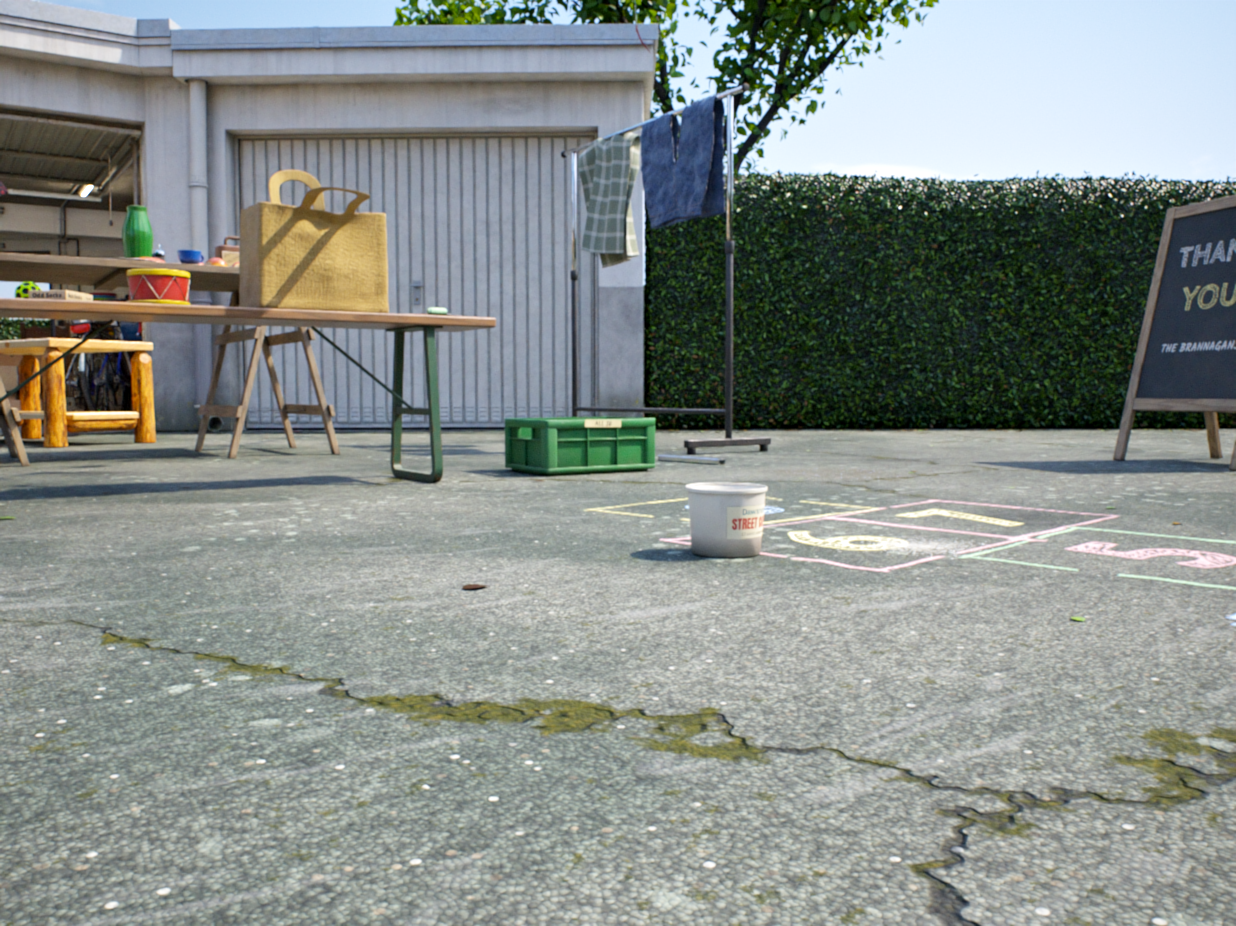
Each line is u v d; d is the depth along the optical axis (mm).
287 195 6876
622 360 6772
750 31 17098
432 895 508
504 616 1147
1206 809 605
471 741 735
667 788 646
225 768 680
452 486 2744
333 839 572
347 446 4818
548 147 6837
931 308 6787
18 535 1802
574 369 5173
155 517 2066
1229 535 1767
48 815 601
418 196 6868
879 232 6746
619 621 1121
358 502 2346
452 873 531
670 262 6783
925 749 714
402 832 581
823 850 557
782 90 16396
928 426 6916
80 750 712
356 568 1462
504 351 6936
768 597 1250
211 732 753
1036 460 3729
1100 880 519
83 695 843
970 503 2284
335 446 4174
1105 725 762
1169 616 1131
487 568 1461
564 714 797
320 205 2858
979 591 1281
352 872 532
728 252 4155
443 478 3001
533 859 548
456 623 1112
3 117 6306
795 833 579
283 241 2597
